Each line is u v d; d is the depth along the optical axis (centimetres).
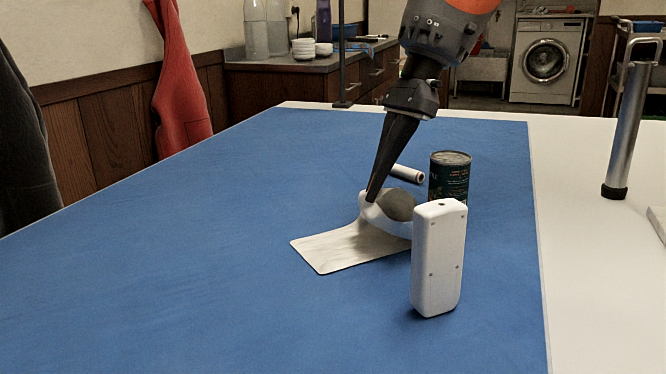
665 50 333.0
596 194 88.0
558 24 468.1
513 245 71.0
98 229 79.2
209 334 53.9
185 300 60.1
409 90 61.3
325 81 176.5
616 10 334.4
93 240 75.6
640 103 79.1
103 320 56.7
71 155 127.5
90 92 130.3
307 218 81.2
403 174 96.1
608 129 127.8
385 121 66.5
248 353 50.9
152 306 59.1
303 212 83.5
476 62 515.5
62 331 55.0
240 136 129.5
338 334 53.4
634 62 79.7
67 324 56.2
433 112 58.5
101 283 64.1
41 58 116.2
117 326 55.6
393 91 65.6
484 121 138.2
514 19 532.2
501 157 108.3
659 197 86.1
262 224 79.5
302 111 155.3
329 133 130.2
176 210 85.5
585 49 487.3
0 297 61.7
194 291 61.9
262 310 57.8
